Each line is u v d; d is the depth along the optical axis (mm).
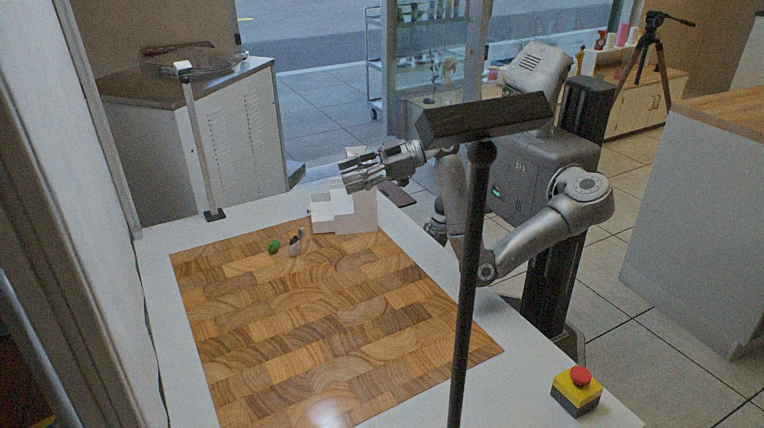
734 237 1875
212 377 1042
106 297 622
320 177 3428
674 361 2012
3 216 240
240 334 1149
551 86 1173
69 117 782
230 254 1423
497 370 1061
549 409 978
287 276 1335
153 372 1001
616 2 4564
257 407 978
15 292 259
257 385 1024
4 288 271
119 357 329
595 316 2236
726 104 1963
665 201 2118
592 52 3864
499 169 1406
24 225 252
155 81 1802
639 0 4325
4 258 248
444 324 1178
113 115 1699
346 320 1189
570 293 1663
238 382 1030
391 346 1117
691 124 1938
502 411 973
